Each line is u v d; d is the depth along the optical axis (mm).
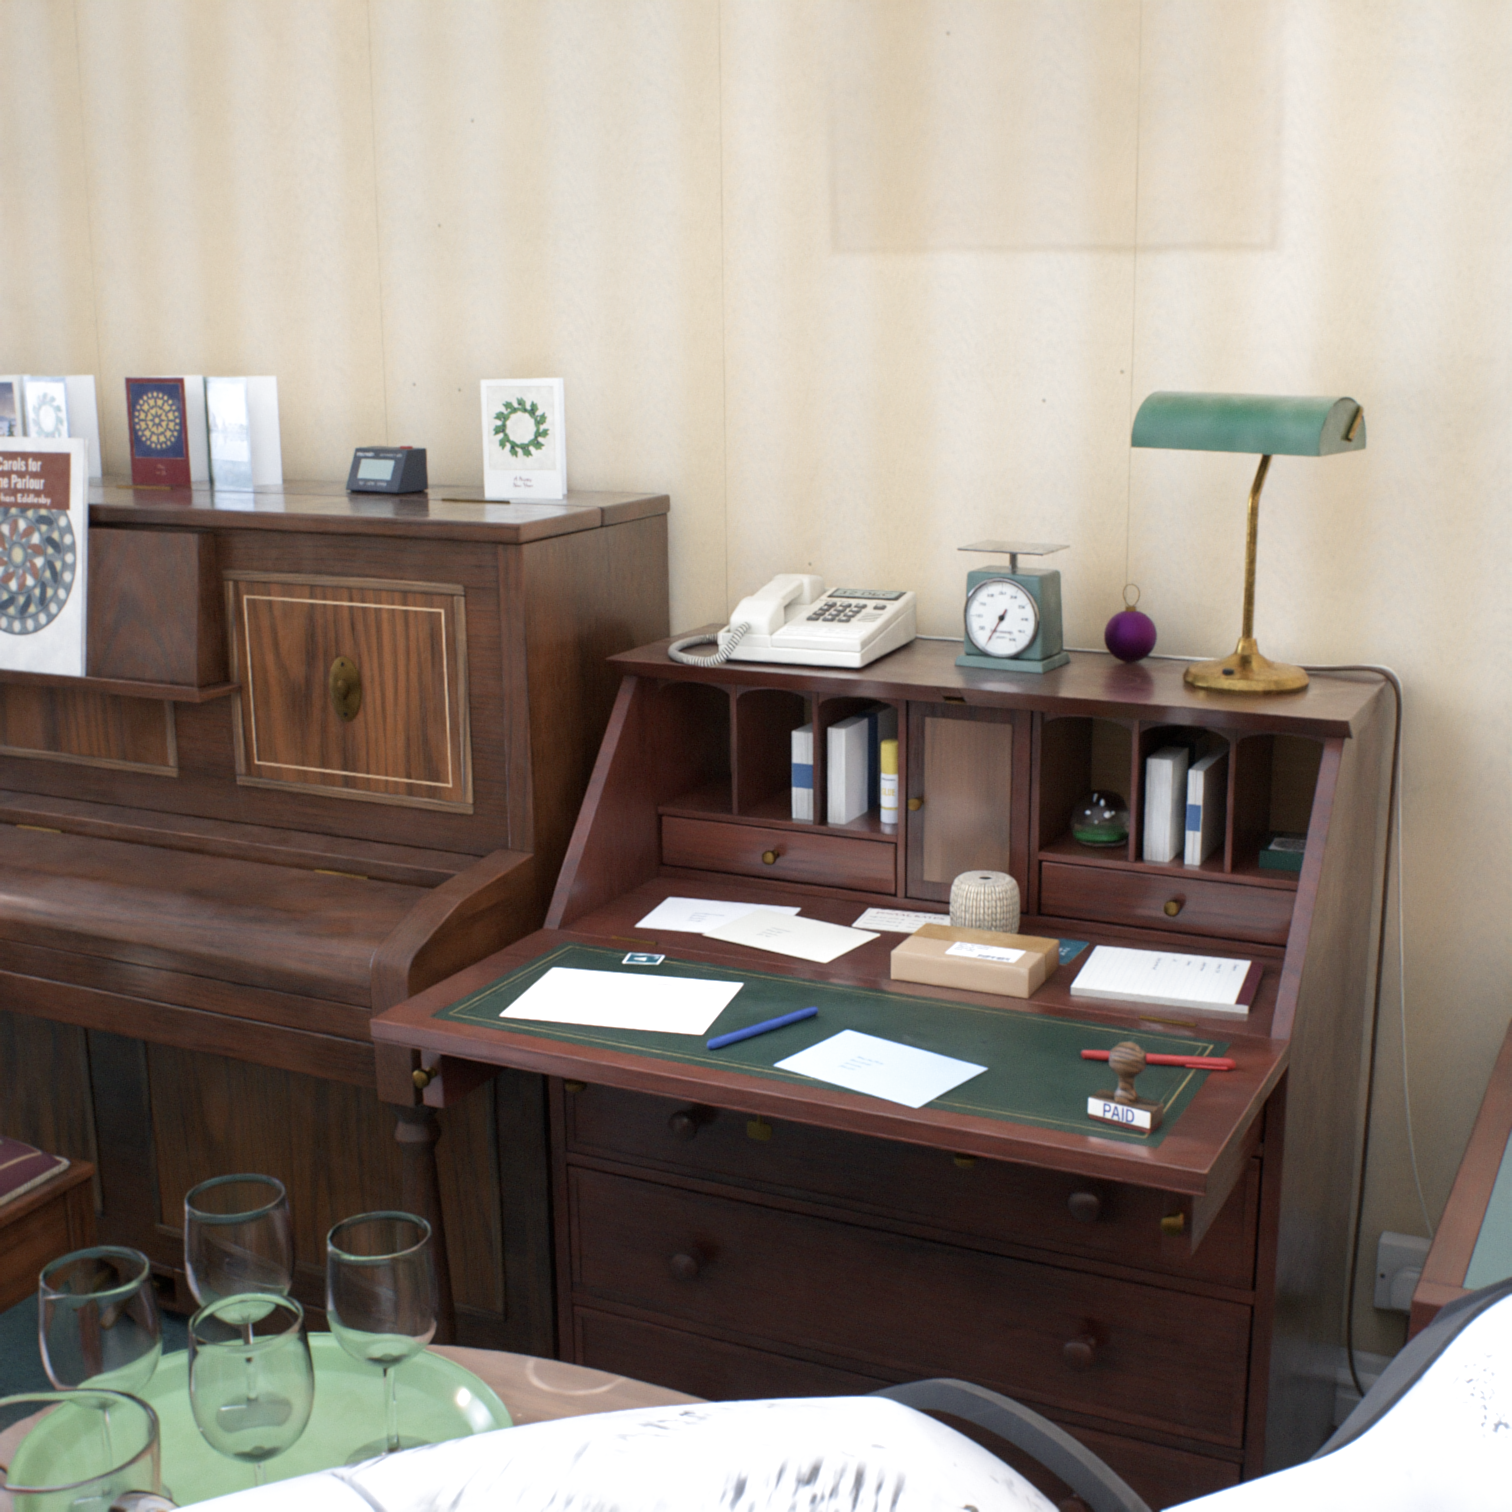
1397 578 2221
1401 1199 2370
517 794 2361
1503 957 2257
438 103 2636
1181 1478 2056
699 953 2174
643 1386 1391
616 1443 192
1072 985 2040
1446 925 2278
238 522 2445
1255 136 2187
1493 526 2163
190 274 2879
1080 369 2331
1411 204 2130
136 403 2786
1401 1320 2401
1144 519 2335
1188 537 2316
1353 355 2191
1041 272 2326
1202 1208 1726
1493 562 2171
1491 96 2071
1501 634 2184
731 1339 2274
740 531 2573
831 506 2509
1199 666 2172
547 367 2648
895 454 2456
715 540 2591
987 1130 1712
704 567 2607
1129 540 2348
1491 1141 1838
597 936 2235
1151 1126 1699
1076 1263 2057
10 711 2714
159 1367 1380
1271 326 2223
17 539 2587
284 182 2772
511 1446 193
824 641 2265
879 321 2428
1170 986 2033
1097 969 2086
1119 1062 1700
